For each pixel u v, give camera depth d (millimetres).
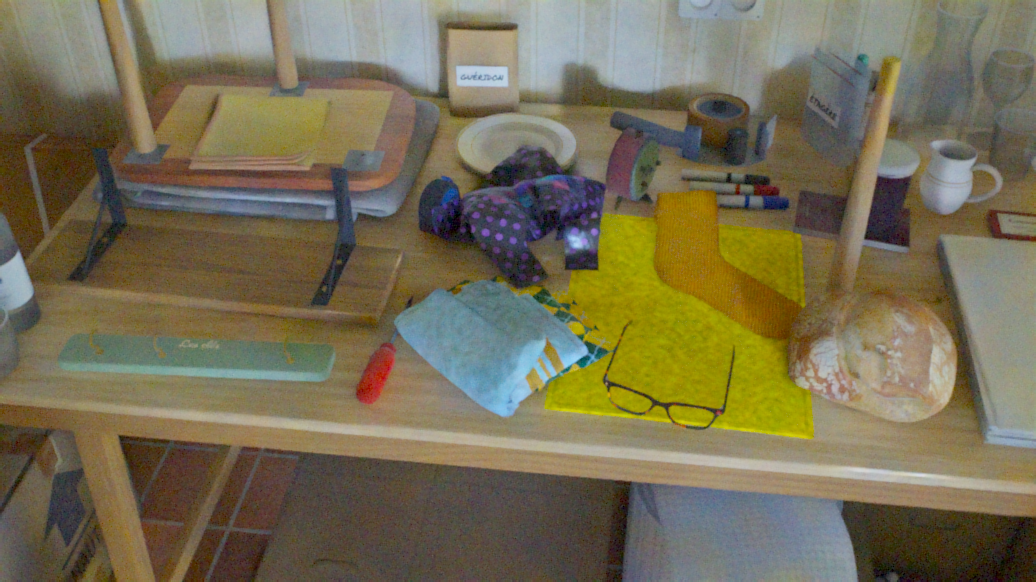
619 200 1572
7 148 1985
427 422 1232
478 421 1233
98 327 1370
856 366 1206
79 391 1276
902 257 1479
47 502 1742
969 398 1259
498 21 1774
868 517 1824
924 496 1229
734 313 1372
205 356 1302
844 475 1181
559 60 1805
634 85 1817
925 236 1519
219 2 1816
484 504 1972
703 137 1698
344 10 1797
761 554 1406
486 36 1701
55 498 1767
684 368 1296
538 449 1216
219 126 1632
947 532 1817
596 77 1816
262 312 1384
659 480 1268
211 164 1553
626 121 1702
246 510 2115
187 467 2206
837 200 1567
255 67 1886
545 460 1271
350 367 1307
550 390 1267
